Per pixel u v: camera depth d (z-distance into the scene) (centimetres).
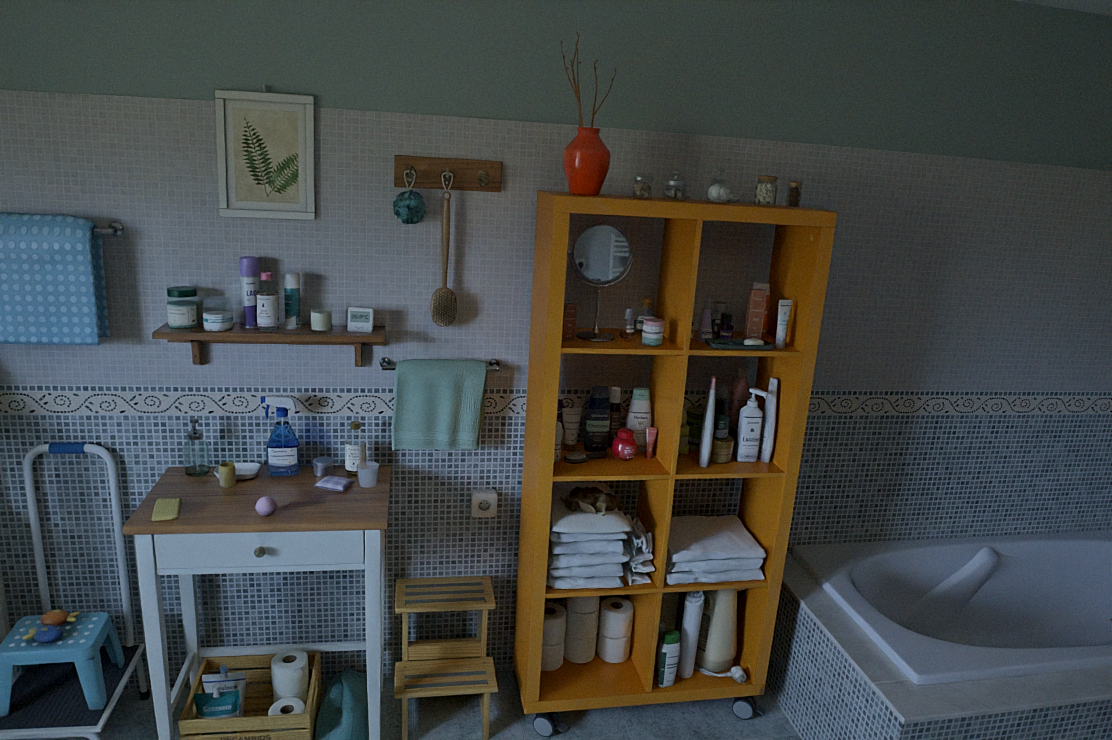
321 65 210.1
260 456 234.5
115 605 238.2
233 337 209.9
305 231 220.0
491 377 241.6
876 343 263.9
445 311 228.6
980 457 284.9
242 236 217.1
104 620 218.6
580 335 218.6
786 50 232.7
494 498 248.3
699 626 245.1
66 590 234.0
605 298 241.7
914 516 286.2
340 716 231.2
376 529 202.9
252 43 205.5
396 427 231.4
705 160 236.1
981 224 259.6
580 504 227.9
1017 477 290.7
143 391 223.0
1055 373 281.5
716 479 266.0
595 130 203.9
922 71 242.4
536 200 229.9
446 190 220.2
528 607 228.7
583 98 225.4
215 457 232.0
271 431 233.1
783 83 235.2
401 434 232.6
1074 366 282.3
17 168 201.8
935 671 209.4
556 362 206.9
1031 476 291.9
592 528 222.1
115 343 218.1
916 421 275.3
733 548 237.1
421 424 232.1
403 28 211.5
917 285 261.0
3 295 198.8
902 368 268.4
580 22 219.7
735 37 228.8
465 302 233.9
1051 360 279.6
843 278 255.1
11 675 202.0
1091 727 209.9
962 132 250.3
